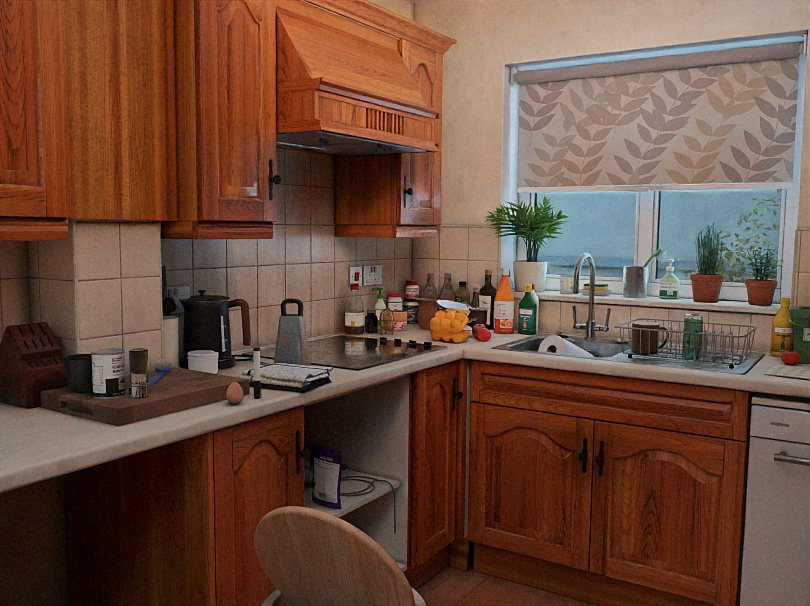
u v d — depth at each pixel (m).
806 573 2.287
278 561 1.732
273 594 1.804
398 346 2.841
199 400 1.881
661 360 2.637
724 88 2.948
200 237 2.125
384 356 2.616
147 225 2.093
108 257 1.994
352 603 1.689
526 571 2.873
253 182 2.264
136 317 2.082
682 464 2.467
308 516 1.583
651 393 2.502
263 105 2.276
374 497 2.527
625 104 3.159
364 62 2.602
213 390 1.918
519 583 2.894
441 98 3.163
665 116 3.077
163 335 2.245
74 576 2.155
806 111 2.715
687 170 3.050
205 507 1.830
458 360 2.865
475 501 2.895
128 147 1.999
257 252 2.759
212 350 2.364
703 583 2.456
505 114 3.373
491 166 3.405
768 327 2.832
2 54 1.604
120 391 1.787
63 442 1.556
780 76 2.839
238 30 2.173
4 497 2.012
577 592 2.767
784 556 2.317
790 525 2.301
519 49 3.289
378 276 3.412
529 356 2.707
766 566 2.348
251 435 1.935
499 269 3.415
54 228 1.749
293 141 2.582
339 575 1.651
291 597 1.793
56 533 2.148
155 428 1.673
